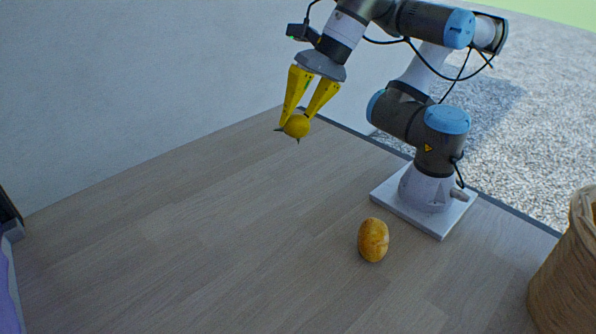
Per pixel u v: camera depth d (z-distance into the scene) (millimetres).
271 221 667
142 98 1155
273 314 500
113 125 1118
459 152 596
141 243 615
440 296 520
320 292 533
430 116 577
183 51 1188
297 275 561
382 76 2318
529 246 598
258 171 806
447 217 648
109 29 960
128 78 1083
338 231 644
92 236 626
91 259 578
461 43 451
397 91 651
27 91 857
